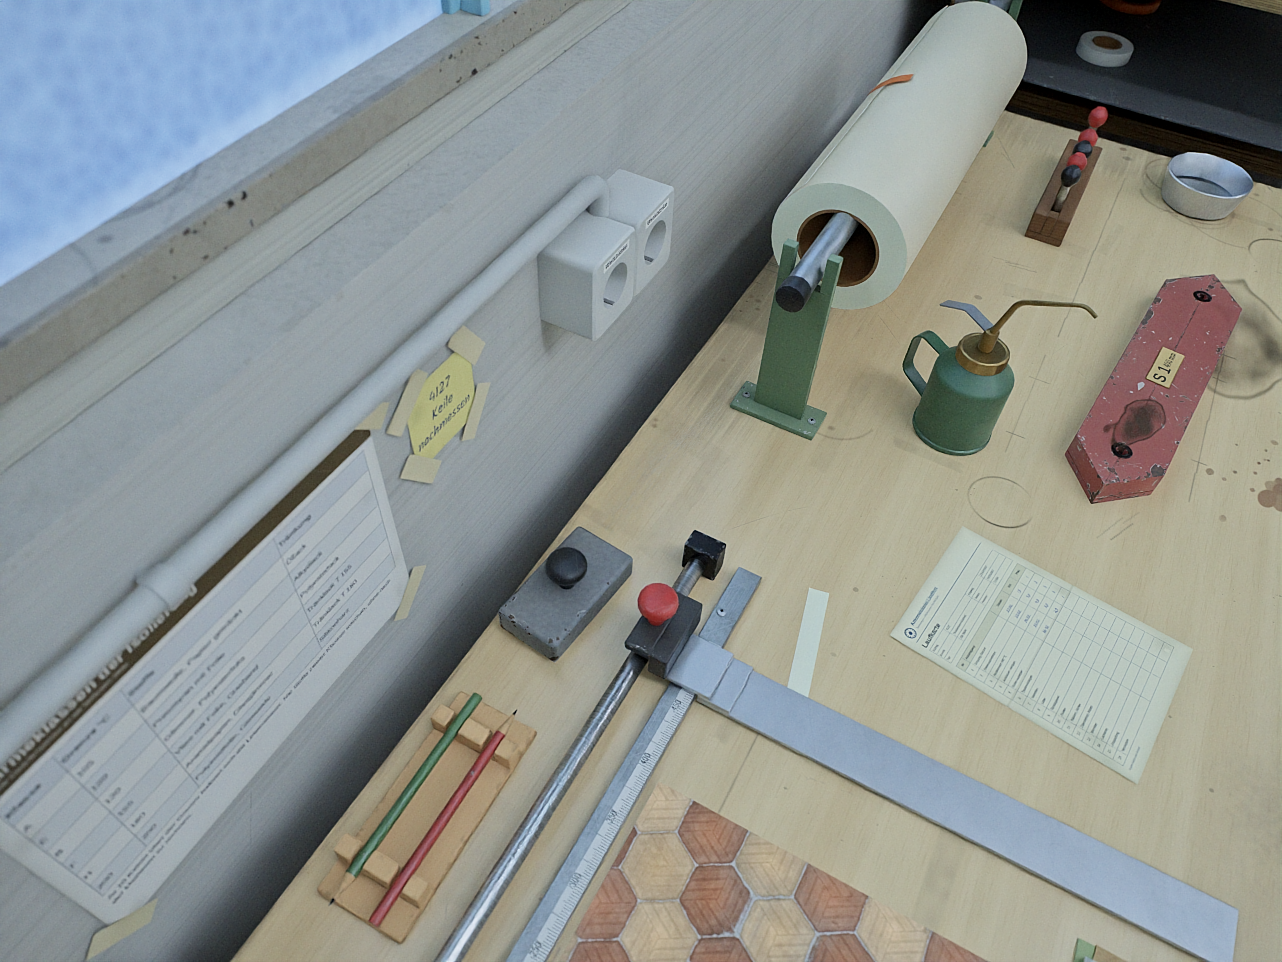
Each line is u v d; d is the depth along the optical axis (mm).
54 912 530
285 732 673
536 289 749
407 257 580
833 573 826
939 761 718
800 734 719
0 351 407
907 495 887
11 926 504
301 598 623
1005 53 1057
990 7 1089
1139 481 876
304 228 551
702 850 665
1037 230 1151
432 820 666
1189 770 721
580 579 751
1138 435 909
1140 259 1144
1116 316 1072
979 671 769
